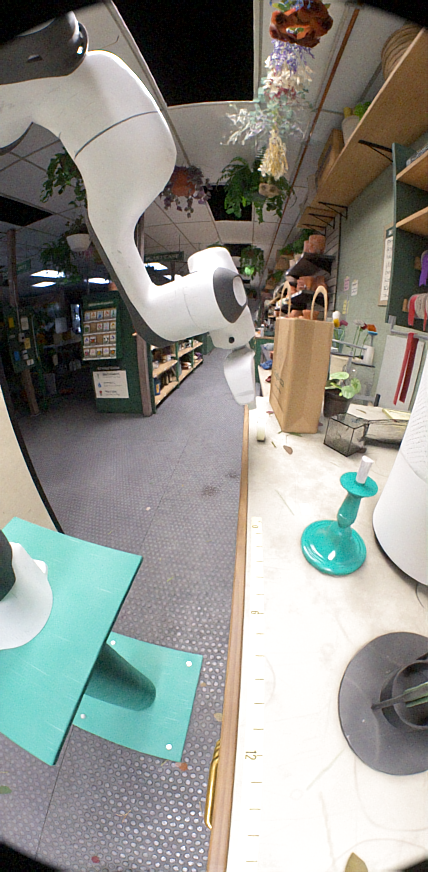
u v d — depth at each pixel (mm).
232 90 578
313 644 210
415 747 88
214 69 416
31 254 2951
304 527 369
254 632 226
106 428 2732
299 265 2084
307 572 296
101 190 163
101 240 229
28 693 158
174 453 2288
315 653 201
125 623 921
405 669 162
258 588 277
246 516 391
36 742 109
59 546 378
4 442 807
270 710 152
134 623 928
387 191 794
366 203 1037
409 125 368
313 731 129
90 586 320
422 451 241
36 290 6181
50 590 295
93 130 101
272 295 5113
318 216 1586
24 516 919
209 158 1336
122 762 398
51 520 1116
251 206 2315
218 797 79
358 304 1407
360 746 105
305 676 179
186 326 342
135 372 2878
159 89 530
